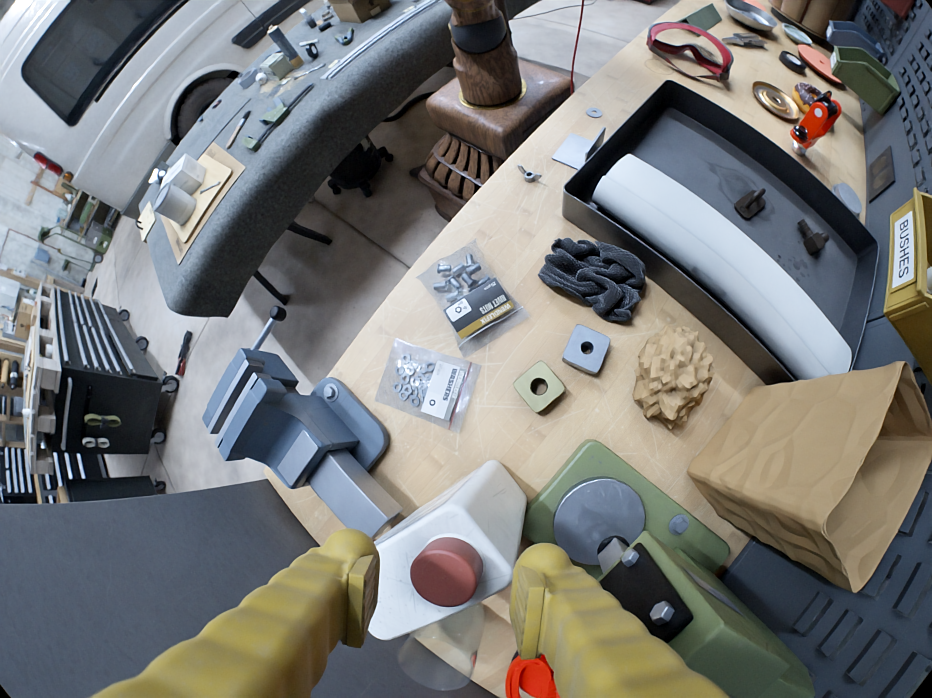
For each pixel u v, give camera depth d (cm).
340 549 11.0
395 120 173.1
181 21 104.5
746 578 18.9
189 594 16.4
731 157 31.4
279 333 162.0
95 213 309.4
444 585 13.2
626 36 154.0
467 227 38.7
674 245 27.8
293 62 90.2
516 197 38.0
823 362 20.1
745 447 20.1
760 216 29.1
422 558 13.8
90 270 336.1
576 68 155.3
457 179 107.9
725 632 5.0
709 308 26.5
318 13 113.4
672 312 30.7
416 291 38.5
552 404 32.0
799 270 26.4
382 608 15.5
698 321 29.7
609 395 30.8
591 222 32.1
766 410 21.0
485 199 39.0
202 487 158.0
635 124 34.0
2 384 87.8
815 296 25.2
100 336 151.5
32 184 173.2
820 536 8.2
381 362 37.7
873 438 7.7
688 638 5.8
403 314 38.3
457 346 35.8
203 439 164.4
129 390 138.8
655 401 25.5
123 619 9.5
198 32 121.2
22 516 7.0
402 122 175.4
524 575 10.4
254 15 143.2
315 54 90.3
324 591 7.6
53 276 278.0
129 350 162.9
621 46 152.5
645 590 9.4
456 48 63.3
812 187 24.5
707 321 28.3
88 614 7.2
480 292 33.9
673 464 27.5
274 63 86.7
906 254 7.2
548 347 33.4
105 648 6.3
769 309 22.9
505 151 82.5
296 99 82.4
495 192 38.9
